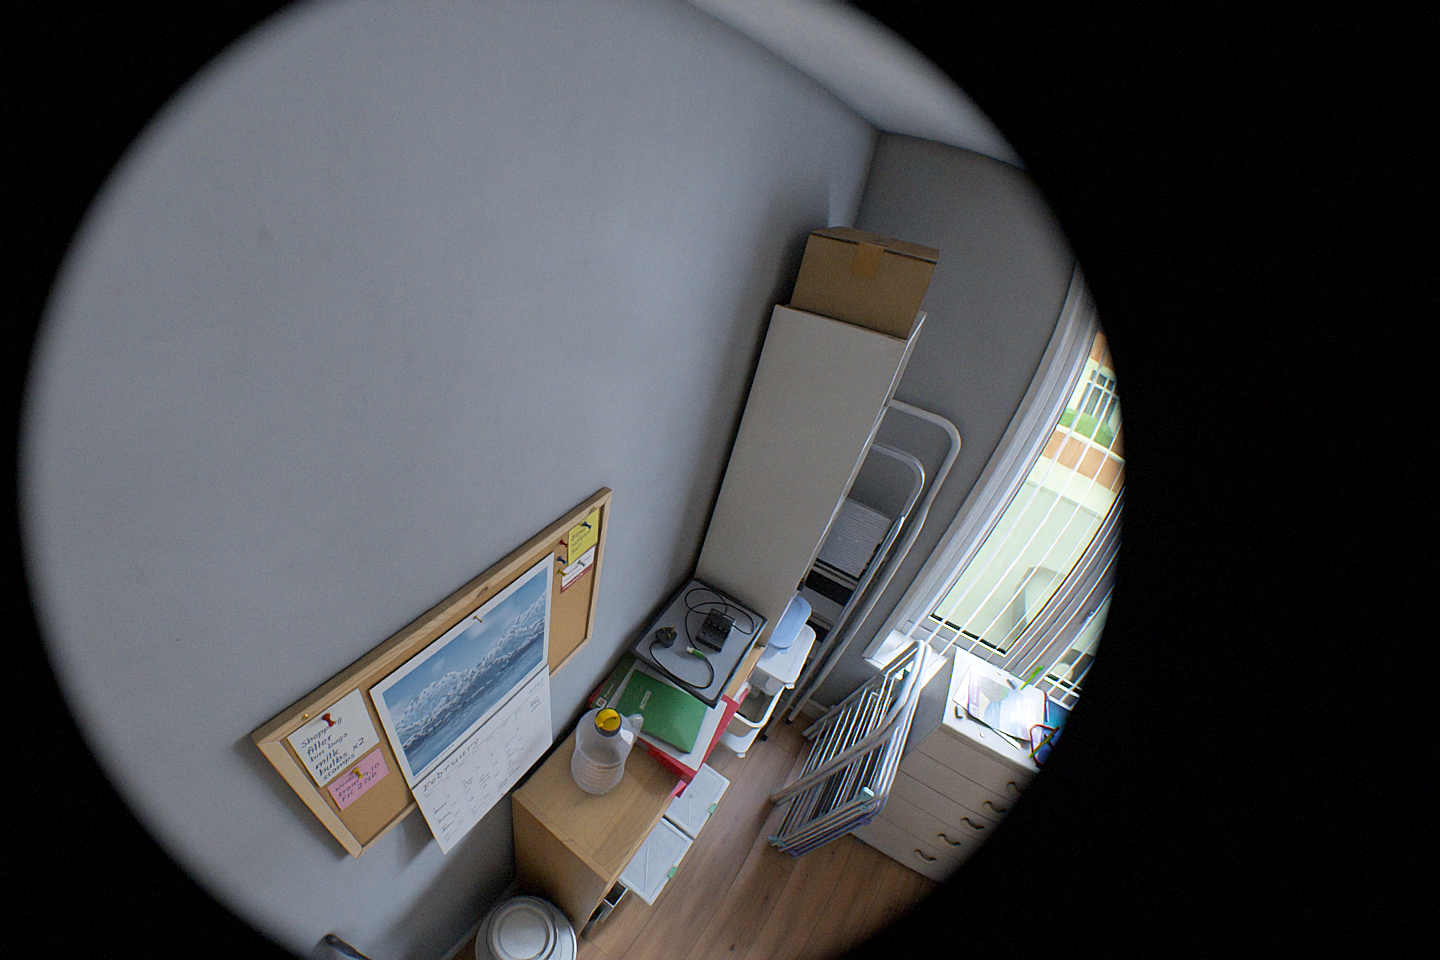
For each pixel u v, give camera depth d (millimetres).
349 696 497
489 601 633
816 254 936
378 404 393
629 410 741
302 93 250
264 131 245
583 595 888
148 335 246
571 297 523
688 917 1607
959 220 1197
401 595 514
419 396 422
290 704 449
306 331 321
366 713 532
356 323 348
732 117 614
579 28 371
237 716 402
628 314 625
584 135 434
